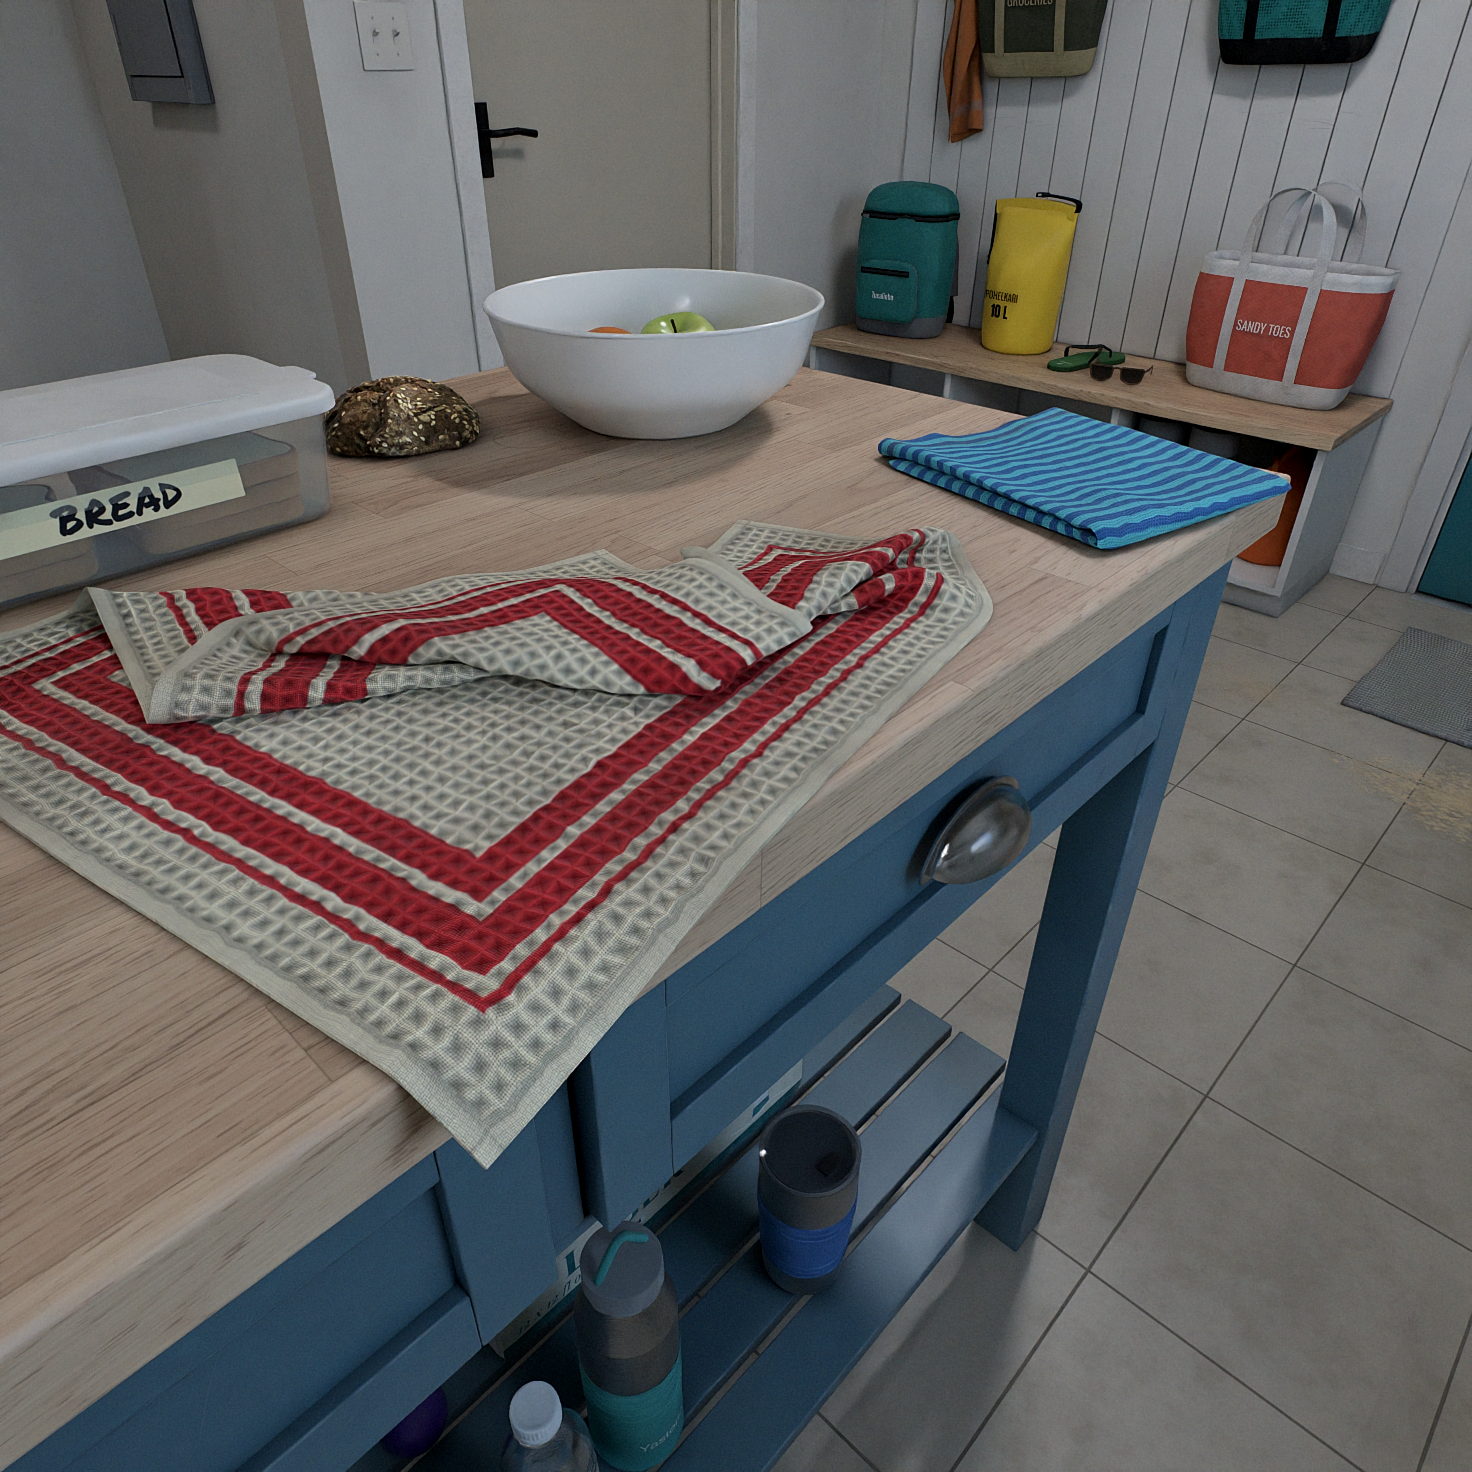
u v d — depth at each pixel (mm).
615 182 2674
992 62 2777
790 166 2988
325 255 2247
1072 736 686
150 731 449
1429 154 2292
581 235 2661
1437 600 2630
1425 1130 1337
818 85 2947
